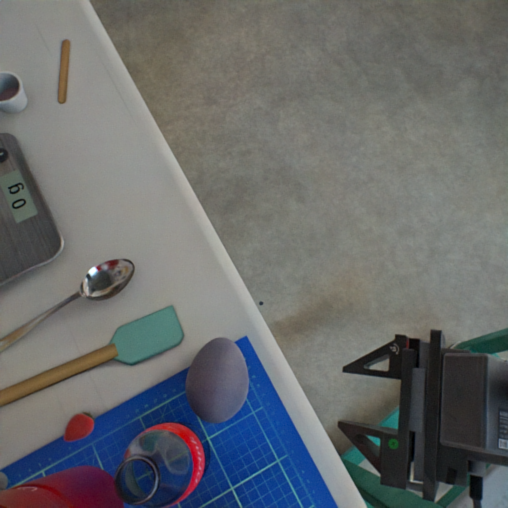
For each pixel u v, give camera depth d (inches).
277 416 18.51
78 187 21.37
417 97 58.03
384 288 50.56
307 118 56.67
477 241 52.50
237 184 53.77
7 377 18.79
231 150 55.07
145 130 22.35
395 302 50.13
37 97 22.73
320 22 61.09
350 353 48.37
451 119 57.21
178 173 21.86
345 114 56.99
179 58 58.76
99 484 15.86
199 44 59.49
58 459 17.82
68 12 24.31
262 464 17.97
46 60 23.39
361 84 58.37
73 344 19.26
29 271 19.55
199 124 56.00
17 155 20.98
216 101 57.03
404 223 52.90
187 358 19.22
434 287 50.75
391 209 53.38
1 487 17.41
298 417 18.65
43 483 13.35
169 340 19.20
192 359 19.21
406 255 51.76
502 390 8.45
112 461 17.86
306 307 49.69
